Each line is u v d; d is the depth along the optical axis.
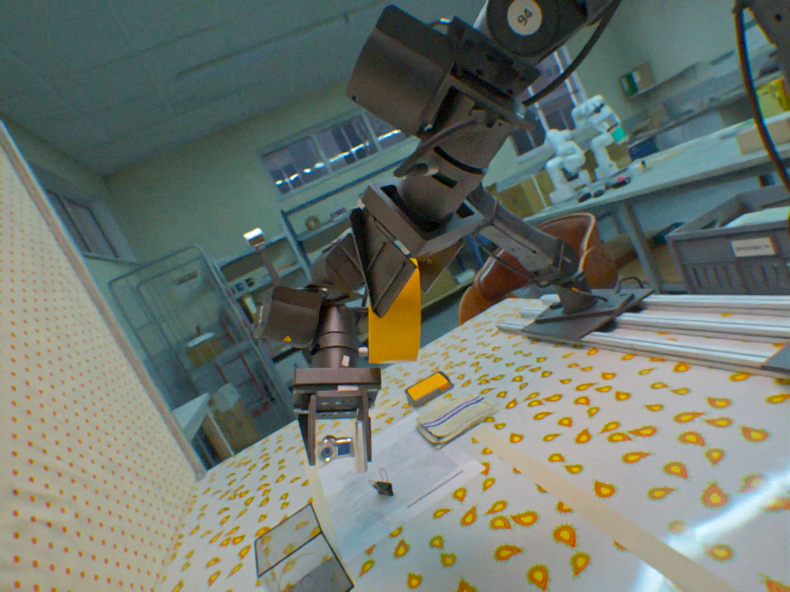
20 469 0.541
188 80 3.751
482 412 0.733
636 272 2.935
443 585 0.442
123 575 0.626
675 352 0.613
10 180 0.939
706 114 5.334
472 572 0.441
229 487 0.956
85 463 0.678
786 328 0.538
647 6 5.972
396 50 0.319
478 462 0.613
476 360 0.986
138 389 1.028
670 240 1.663
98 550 0.603
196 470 1.104
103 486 0.692
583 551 0.404
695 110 5.948
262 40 3.843
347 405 0.543
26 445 0.573
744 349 0.574
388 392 1.057
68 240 1.025
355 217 0.404
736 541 0.348
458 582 0.437
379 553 0.531
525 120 0.335
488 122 0.335
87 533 0.599
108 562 0.610
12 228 0.839
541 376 0.769
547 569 0.404
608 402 0.605
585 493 0.469
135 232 5.042
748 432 0.444
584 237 1.715
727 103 5.039
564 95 6.440
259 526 0.731
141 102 3.872
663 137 5.973
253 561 0.641
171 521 0.849
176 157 5.133
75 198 4.110
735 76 5.438
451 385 0.906
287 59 4.382
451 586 0.436
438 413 0.789
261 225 5.386
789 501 0.358
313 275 0.614
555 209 3.120
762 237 1.358
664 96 6.358
